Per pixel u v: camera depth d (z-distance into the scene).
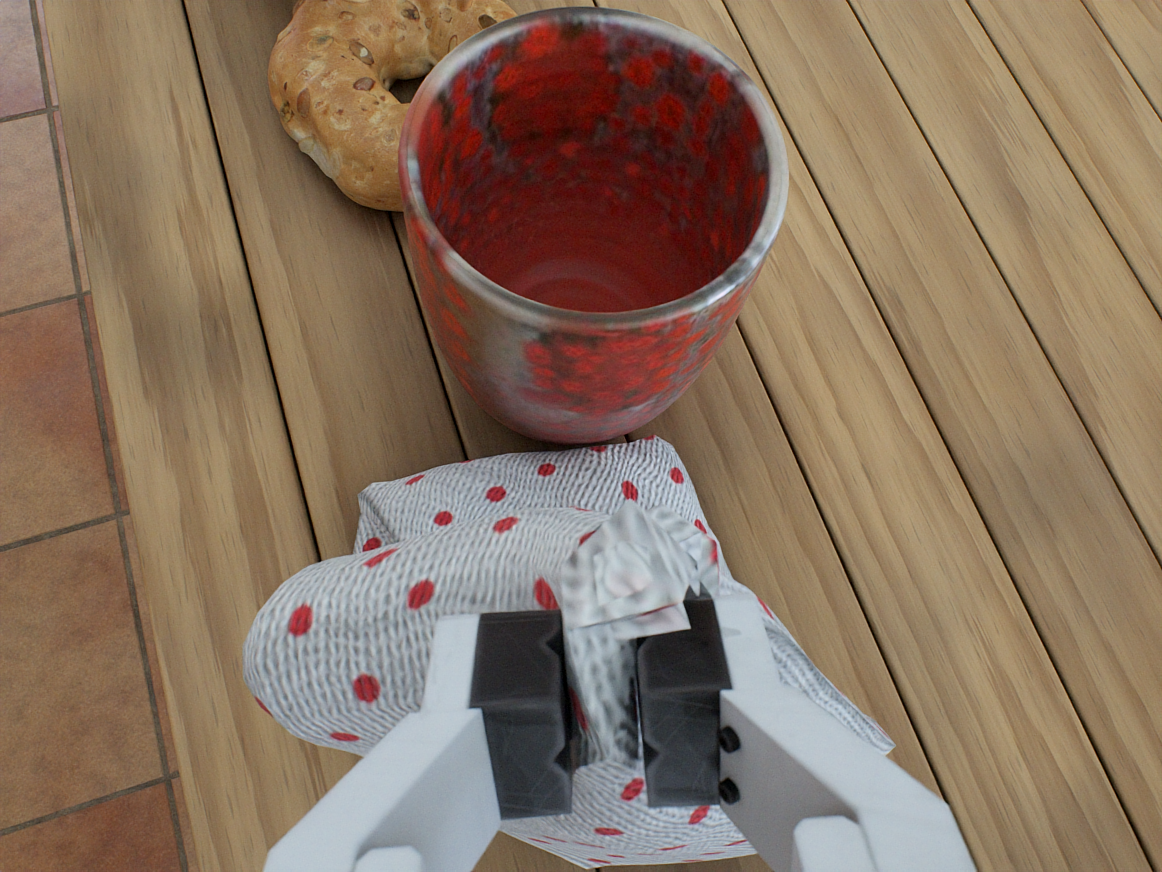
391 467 0.261
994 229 0.308
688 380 0.220
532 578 0.119
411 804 0.086
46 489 1.148
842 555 0.263
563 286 0.276
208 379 0.266
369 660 0.129
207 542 0.249
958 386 0.286
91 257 0.277
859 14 0.339
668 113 0.221
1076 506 0.274
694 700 0.096
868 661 0.252
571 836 0.140
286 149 0.296
